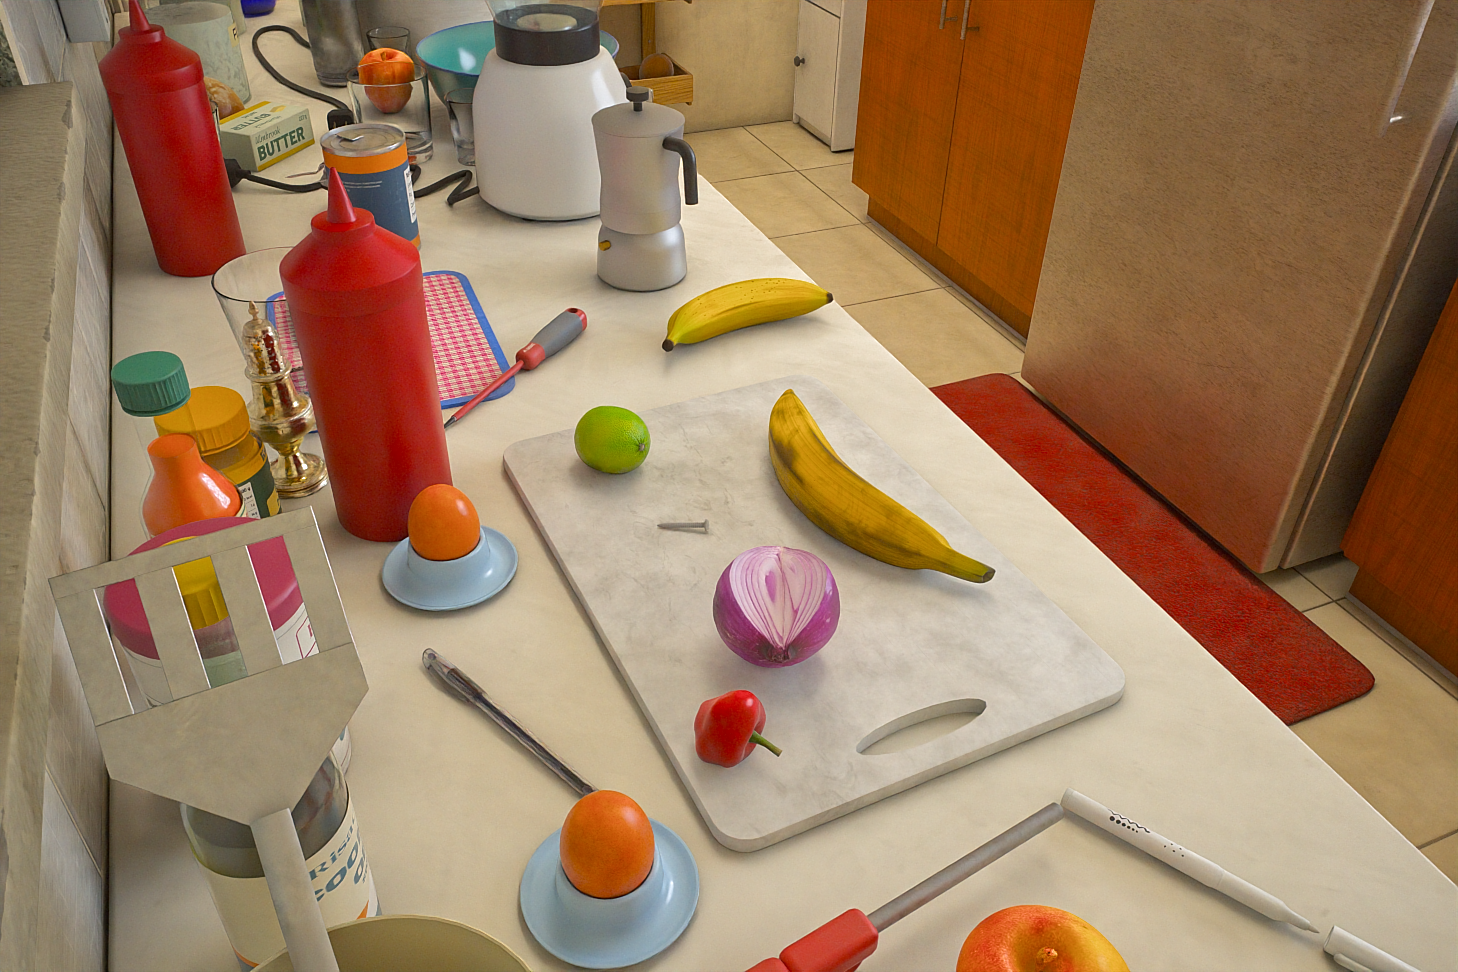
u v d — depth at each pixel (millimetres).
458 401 886
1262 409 1985
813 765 596
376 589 715
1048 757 618
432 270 1075
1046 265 2449
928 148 2938
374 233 660
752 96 4031
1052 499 2317
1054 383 2514
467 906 538
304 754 373
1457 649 1915
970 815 586
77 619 356
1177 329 2132
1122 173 2176
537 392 905
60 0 1132
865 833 576
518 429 862
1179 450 2198
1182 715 644
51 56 1012
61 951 456
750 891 548
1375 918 543
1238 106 1891
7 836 323
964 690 641
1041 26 2436
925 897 513
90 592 357
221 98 1316
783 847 568
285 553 533
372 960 381
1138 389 2267
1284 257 1872
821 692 638
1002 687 644
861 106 3204
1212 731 635
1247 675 1926
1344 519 2090
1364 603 2069
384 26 1501
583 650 676
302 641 533
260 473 707
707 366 943
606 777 601
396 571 723
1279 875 561
